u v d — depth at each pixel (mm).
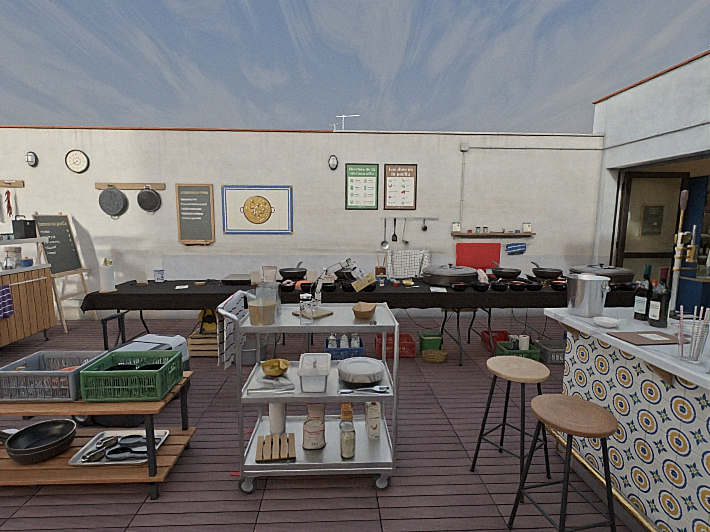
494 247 5312
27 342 4315
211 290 3583
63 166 5000
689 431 1468
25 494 1960
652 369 1535
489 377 3440
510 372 1956
